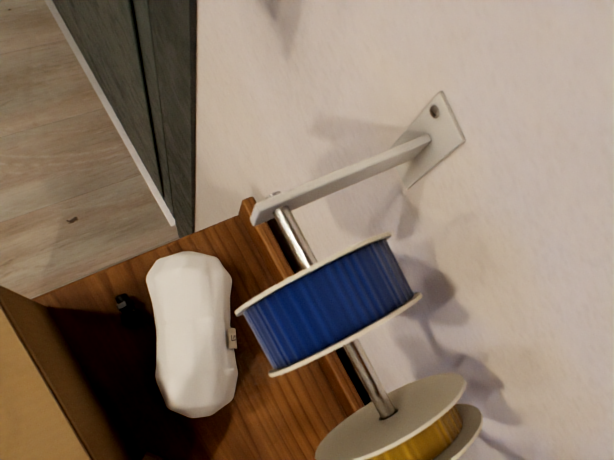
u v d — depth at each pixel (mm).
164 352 421
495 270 238
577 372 223
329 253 420
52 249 1168
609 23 139
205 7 387
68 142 1201
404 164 254
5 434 308
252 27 334
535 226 201
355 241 362
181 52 476
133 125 1022
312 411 526
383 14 217
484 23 175
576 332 211
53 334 407
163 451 466
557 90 163
